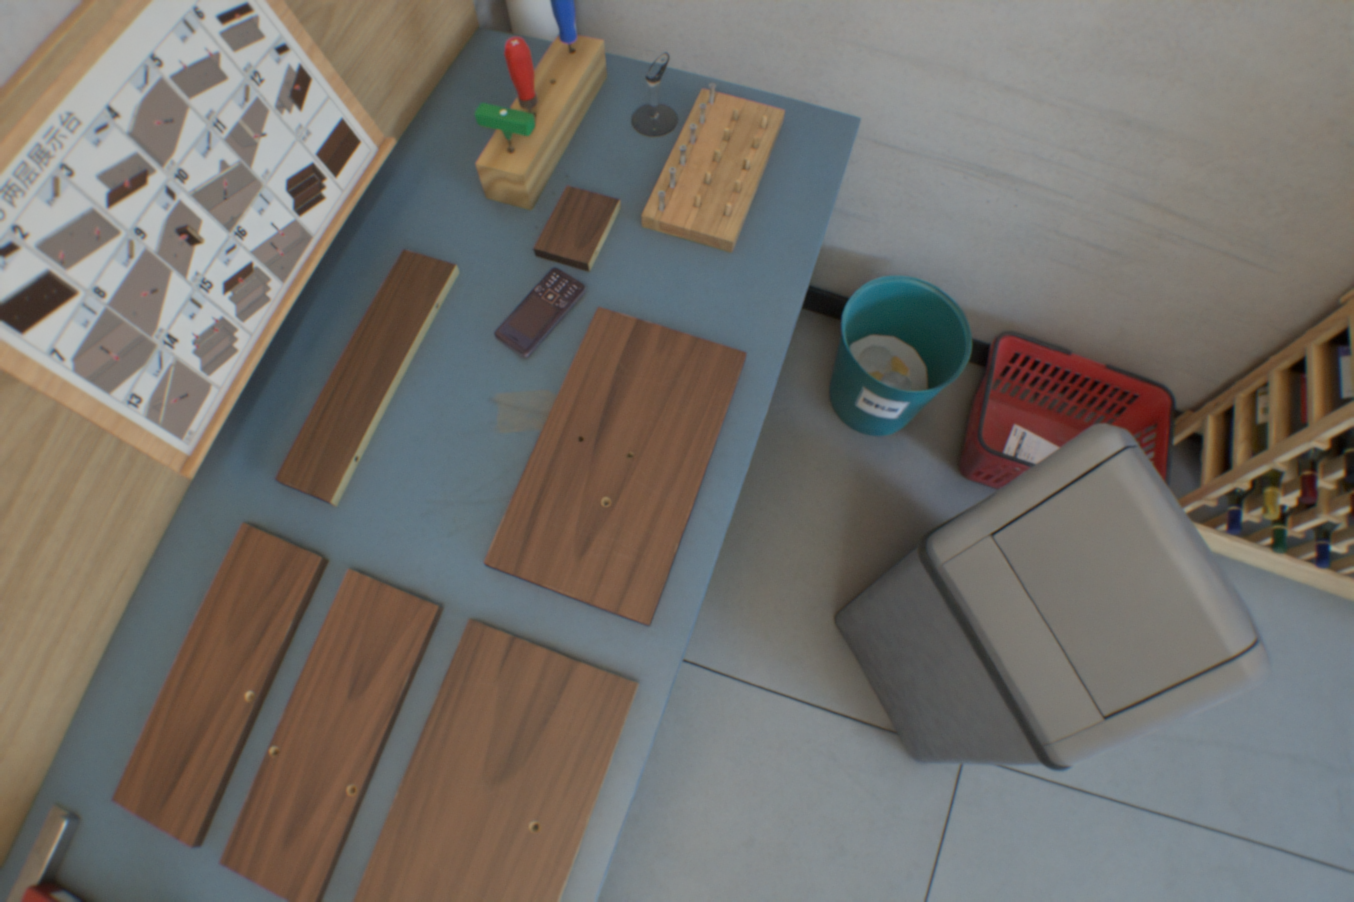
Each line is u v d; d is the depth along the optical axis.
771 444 1.760
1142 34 0.965
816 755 1.505
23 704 0.696
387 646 0.794
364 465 0.891
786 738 1.519
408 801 0.735
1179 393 1.642
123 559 0.798
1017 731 0.980
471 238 1.013
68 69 0.551
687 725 1.530
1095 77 1.058
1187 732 1.502
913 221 1.498
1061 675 0.892
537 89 1.025
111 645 0.806
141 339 0.665
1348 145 0.967
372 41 0.936
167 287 0.680
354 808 0.734
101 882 0.708
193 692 0.772
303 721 0.763
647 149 1.070
